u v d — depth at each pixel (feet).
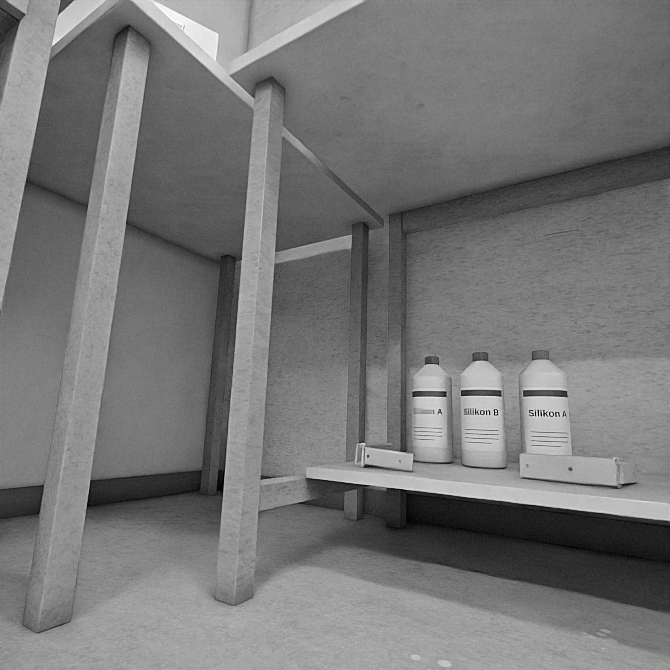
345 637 1.744
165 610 1.932
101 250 2.028
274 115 2.545
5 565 2.425
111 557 2.621
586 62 2.390
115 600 2.018
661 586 2.442
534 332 3.637
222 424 5.359
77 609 1.912
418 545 3.104
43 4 1.891
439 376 3.117
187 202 4.103
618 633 1.858
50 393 3.860
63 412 1.886
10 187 1.729
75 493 1.849
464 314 3.986
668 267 3.225
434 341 4.092
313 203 4.042
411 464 2.415
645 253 3.319
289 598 2.107
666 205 3.304
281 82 2.604
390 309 3.997
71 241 4.117
